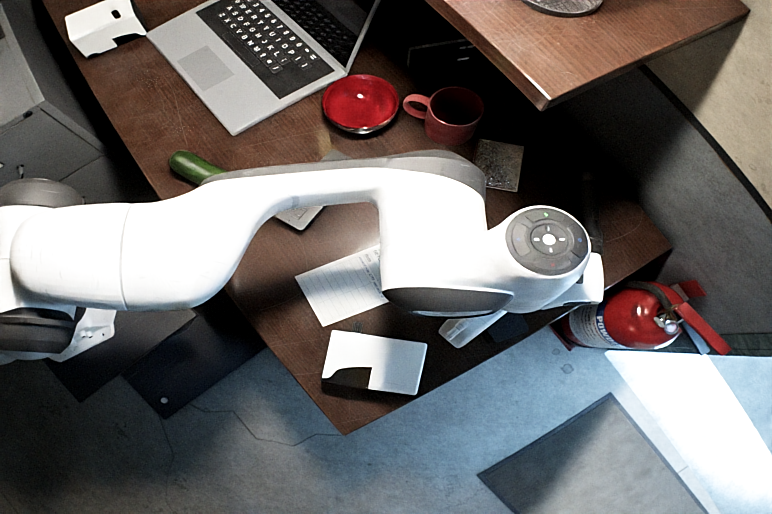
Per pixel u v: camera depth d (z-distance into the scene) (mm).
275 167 502
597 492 1535
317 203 540
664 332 929
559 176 940
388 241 522
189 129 941
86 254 417
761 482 1539
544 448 1560
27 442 1519
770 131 563
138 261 426
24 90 985
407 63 959
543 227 463
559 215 470
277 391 1580
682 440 1569
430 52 911
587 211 896
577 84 432
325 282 898
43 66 1131
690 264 929
